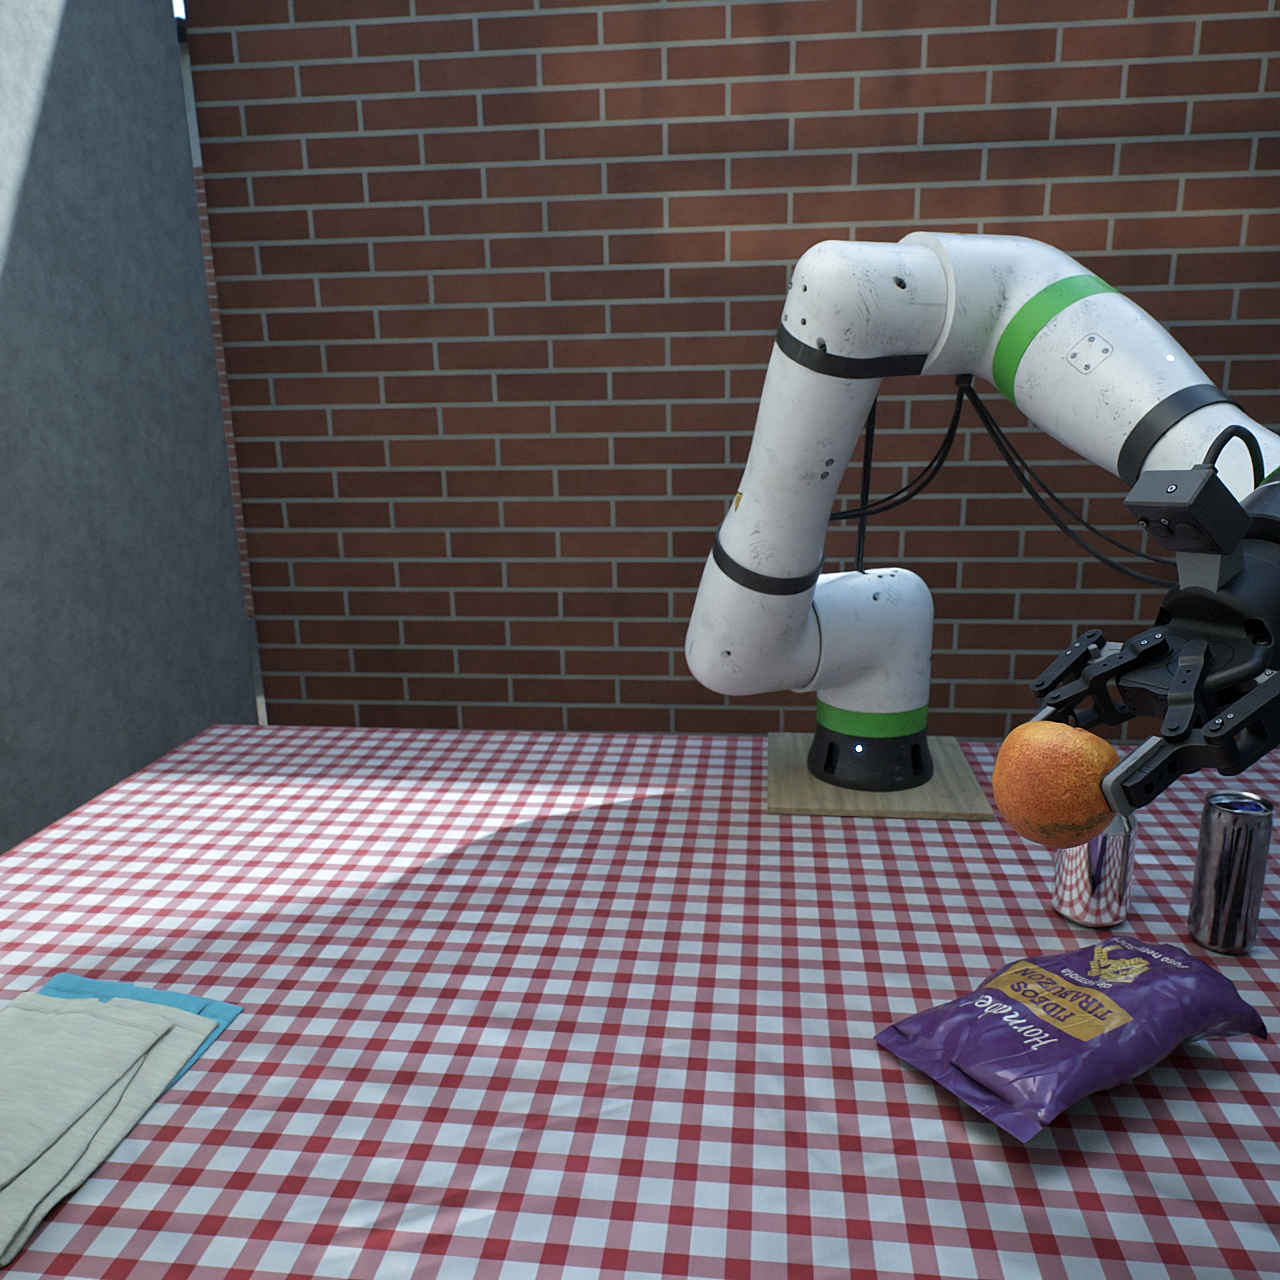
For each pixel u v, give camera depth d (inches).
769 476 38.43
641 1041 30.48
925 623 46.72
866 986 33.05
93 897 39.76
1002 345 35.11
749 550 40.44
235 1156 26.19
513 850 43.16
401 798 48.82
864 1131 26.68
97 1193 25.05
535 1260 22.92
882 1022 31.18
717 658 43.92
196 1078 29.18
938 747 53.03
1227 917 33.98
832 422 36.21
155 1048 29.80
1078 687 21.73
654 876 40.67
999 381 36.01
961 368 36.52
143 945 36.25
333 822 46.25
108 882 40.96
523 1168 25.62
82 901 39.46
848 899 38.60
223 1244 23.49
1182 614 21.57
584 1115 27.44
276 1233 23.77
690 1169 25.49
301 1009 32.35
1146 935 35.77
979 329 34.95
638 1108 27.67
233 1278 22.59
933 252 34.74
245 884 40.59
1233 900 33.78
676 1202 24.47
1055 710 21.56
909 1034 29.61
